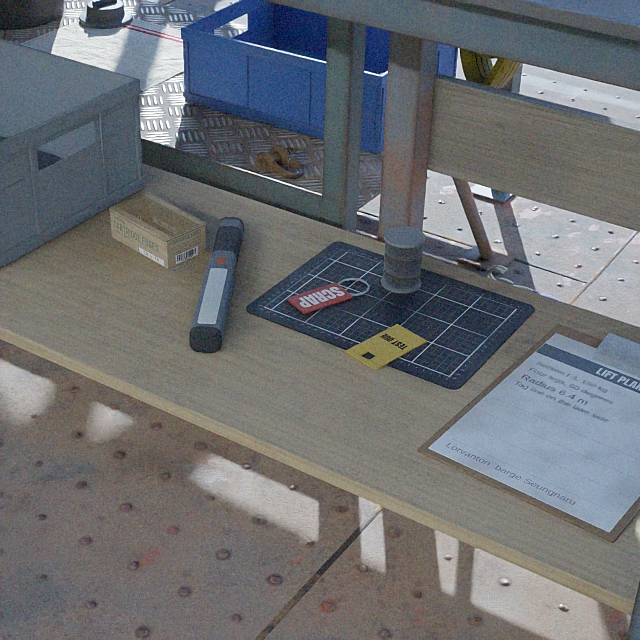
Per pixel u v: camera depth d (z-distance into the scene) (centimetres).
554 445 132.7
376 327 151.8
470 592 150.7
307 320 152.7
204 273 161.9
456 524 122.5
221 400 138.6
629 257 221.9
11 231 160.6
